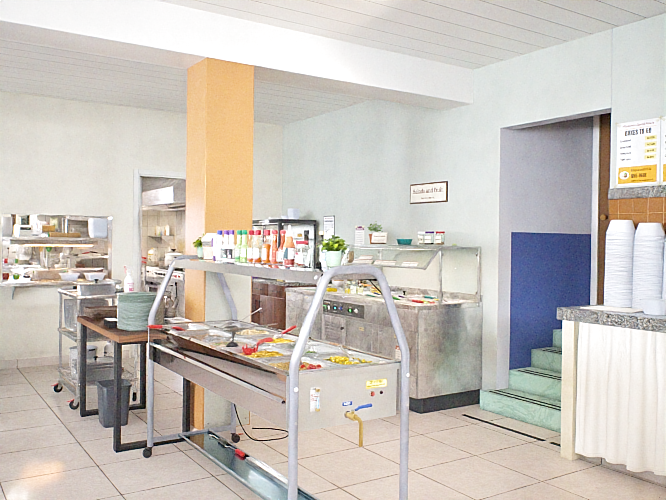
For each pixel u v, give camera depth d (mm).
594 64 4576
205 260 3728
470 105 5586
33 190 6783
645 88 4264
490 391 5249
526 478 3729
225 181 4316
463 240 5646
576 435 4047
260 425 4731
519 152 5435
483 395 5250
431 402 5159
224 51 4300
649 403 3687
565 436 4082
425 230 6062
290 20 4380
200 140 4306
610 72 4471
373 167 6747
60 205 6930
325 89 5103
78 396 5081
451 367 5246
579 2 3987
